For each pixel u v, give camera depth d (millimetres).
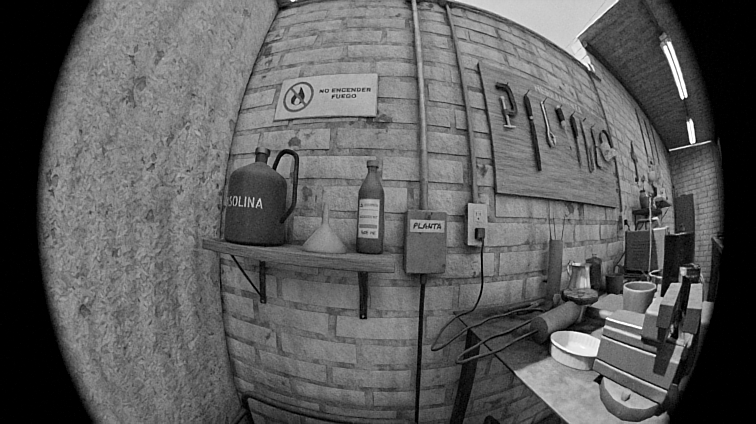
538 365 224
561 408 112
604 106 709
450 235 618
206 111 472
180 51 279
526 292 597
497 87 648
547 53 728
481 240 550
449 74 684
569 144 602
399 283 607
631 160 676
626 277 422
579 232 617
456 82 678
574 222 626
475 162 619
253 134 655
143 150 243
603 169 632
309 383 563
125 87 132
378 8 726
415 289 602
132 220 220
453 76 681
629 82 684
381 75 678
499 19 740
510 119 642
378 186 514
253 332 577
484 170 641
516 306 504
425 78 679
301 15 726
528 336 334
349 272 606
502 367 564
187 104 378
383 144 647
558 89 698
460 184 639
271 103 669
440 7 733
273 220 473
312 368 568
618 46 493
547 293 539
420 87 638
